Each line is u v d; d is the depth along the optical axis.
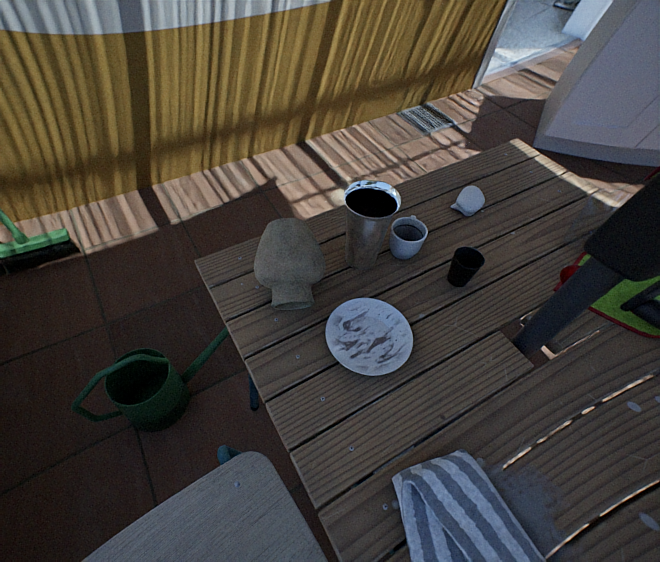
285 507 0.695
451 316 0.622
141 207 1.793
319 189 1.914
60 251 1.553
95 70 1.459
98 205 1.791
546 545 0.451
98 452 1.167
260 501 0.700
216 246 1.666
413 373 0.561
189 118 1.742
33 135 1.516
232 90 1.749
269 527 0.678
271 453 1.174
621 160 2.075
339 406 0.528
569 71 2.170
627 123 1.893
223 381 1.305
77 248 1.578
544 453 0.504
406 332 0.585
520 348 0.600
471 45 2.291
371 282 0.658
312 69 1.874
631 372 0.577
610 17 1.955
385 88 2.184
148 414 1.098
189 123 1.758
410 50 2.089
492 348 0.590
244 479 0.720
